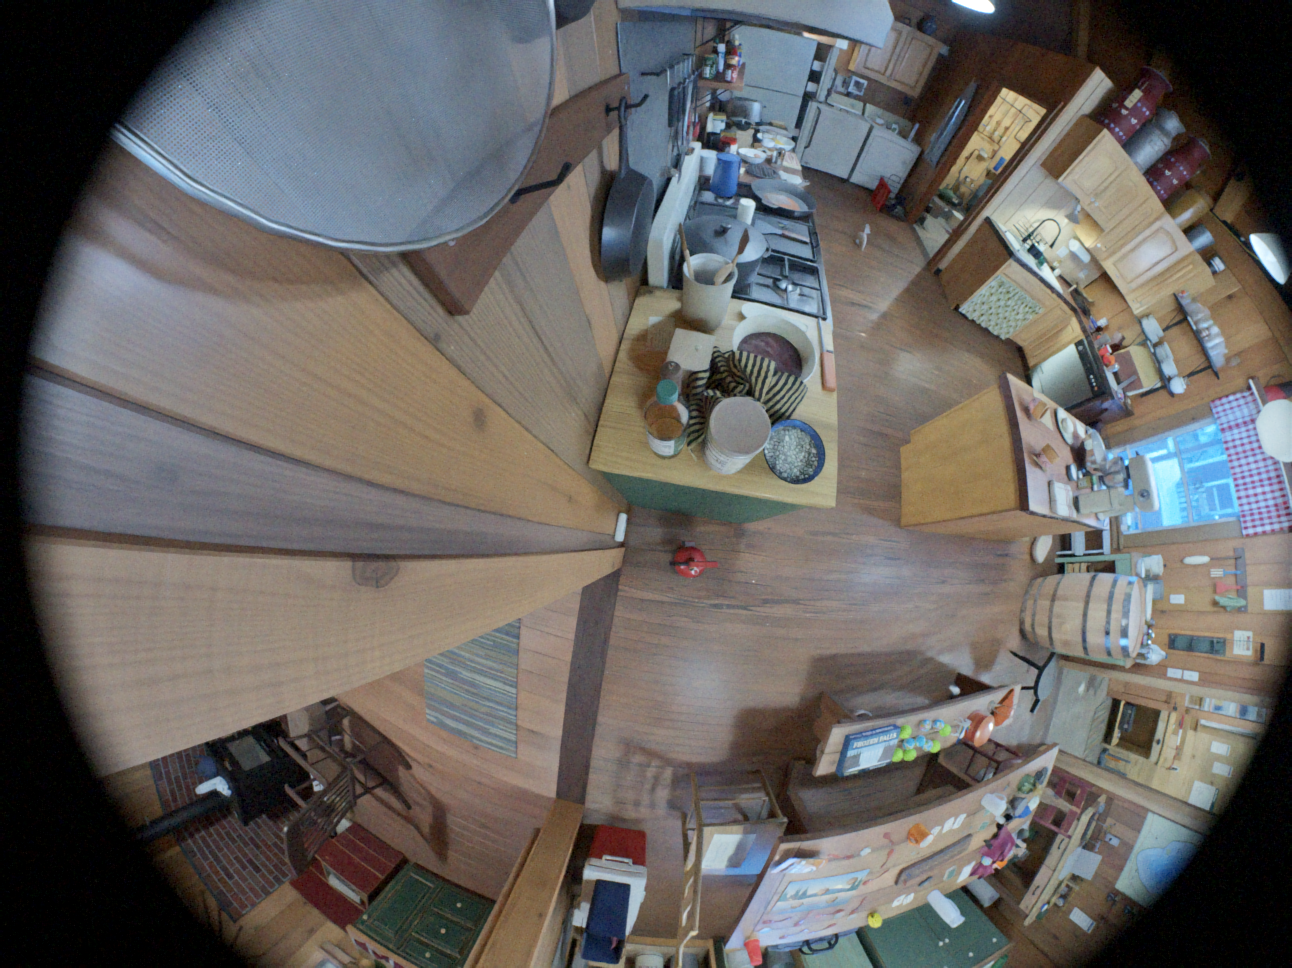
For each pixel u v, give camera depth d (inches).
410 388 7.60
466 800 43.30
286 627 3.11
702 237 30.35
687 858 30.00
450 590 9.97
